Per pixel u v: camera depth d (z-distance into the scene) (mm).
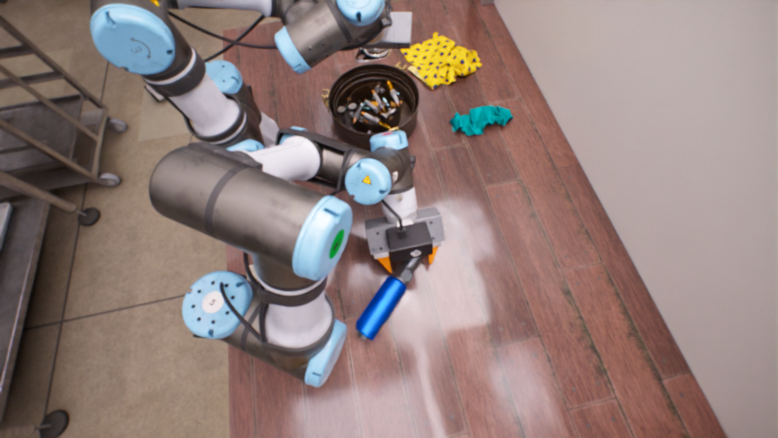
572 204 705
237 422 556
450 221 695
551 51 764
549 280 640
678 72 491
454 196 719
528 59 859
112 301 1489
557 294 629
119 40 348
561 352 588
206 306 433
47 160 1504
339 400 566
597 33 624
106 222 1649
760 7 385
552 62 768
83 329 1442
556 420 547
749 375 479
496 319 613
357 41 565
